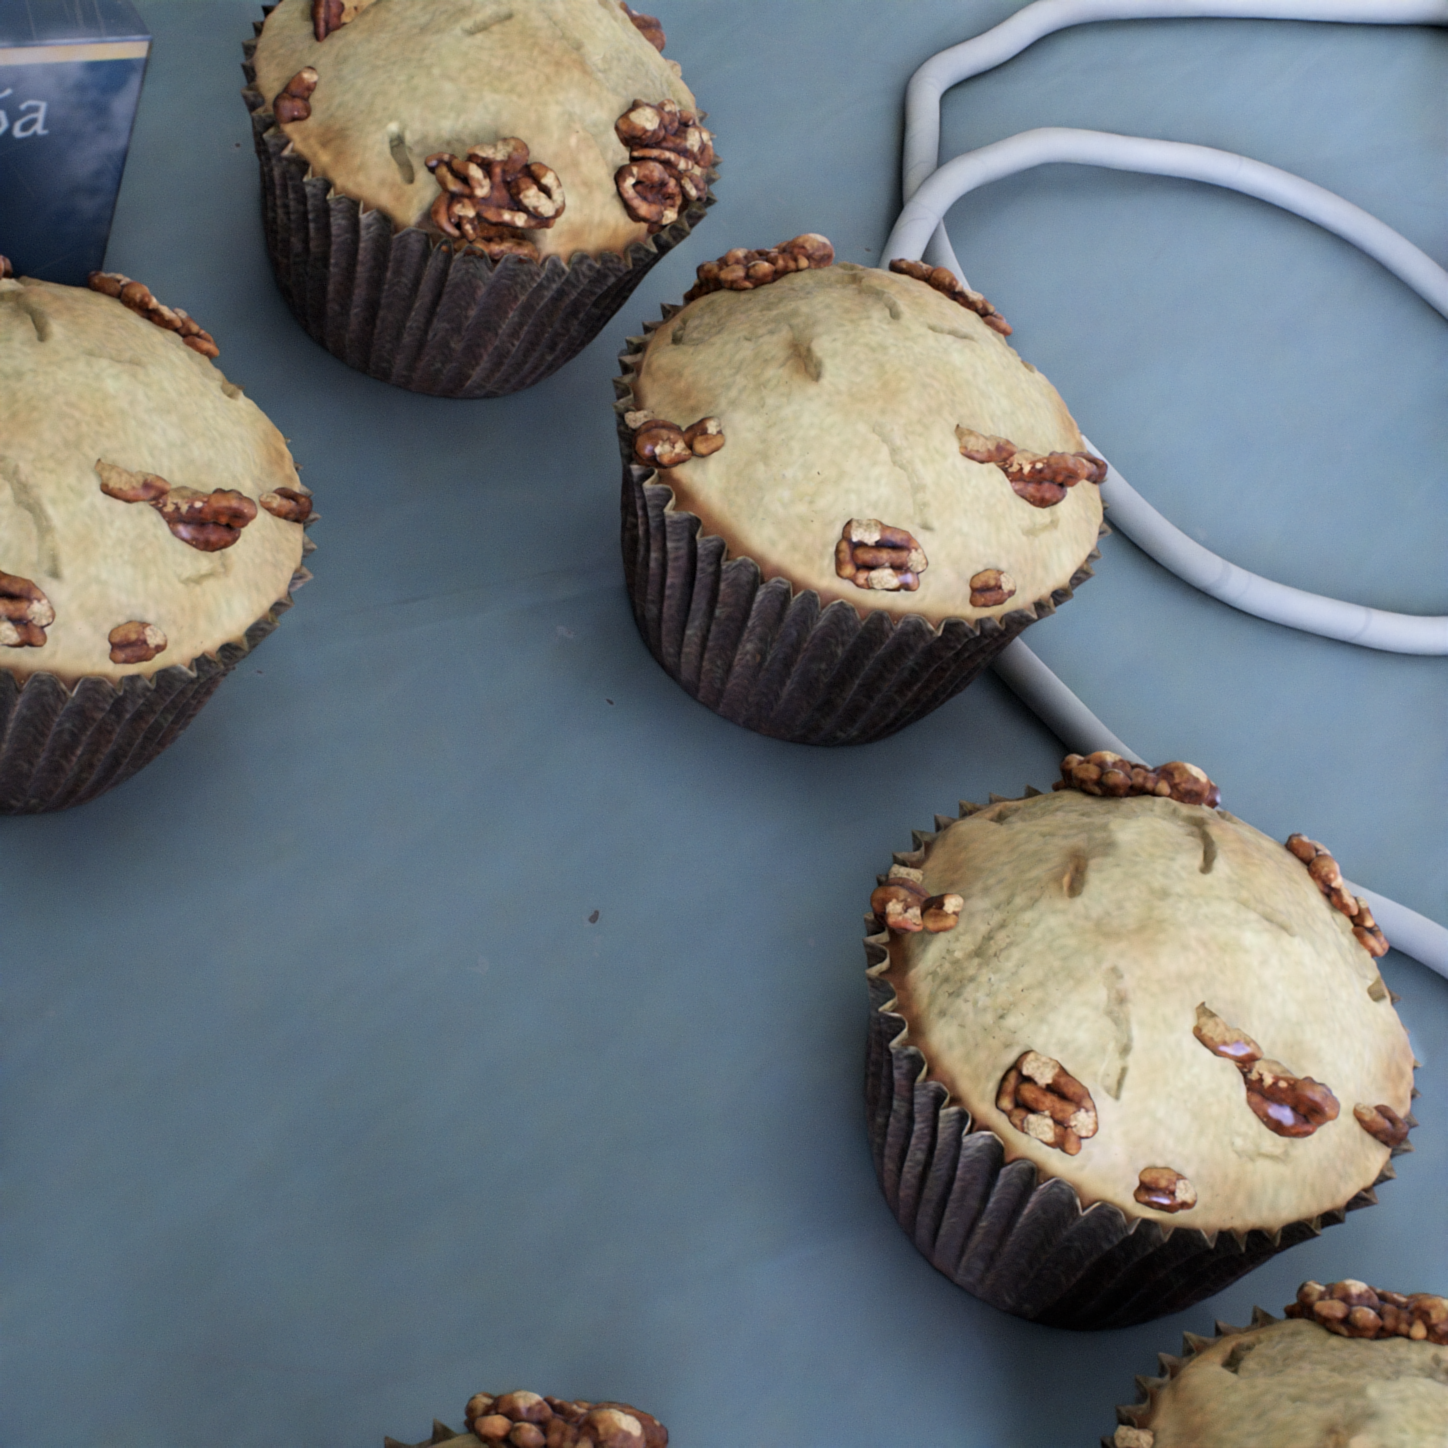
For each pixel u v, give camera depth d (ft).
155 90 1.949
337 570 1.734
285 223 1.796
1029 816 1.535
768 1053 1.600
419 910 1.600
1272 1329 1.394
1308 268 2.146
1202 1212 1.427
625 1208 1.519
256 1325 1.427
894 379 1.642
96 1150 1.463
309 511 1.554
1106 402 1.999
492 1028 1.565
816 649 1.670
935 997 1.462
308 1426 1.402
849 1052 1.614
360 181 1.725
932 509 1.630
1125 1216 1.428
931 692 1.705
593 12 1.780
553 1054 1.565
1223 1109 1.432
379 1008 1.555
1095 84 2.218
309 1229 1.466
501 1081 1.547
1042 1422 1.503
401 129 1.731
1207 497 1.966
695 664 1.718
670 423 1.654
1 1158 1.447
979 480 1.649
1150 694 1.840
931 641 1.643
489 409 1.847
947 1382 1.504
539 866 1.639
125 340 1.522
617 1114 1.552
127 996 1.521
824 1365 1.492
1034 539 1.663
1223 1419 1.333
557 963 1.602
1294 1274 1.599
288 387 1.815
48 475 1.459
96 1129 1.470
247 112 1.959
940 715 1.784
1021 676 1.798
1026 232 2.089
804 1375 1.485
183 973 1.538
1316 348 2.091
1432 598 1.961
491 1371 1.443
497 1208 1.500
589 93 1.748
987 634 1.659
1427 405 2.084
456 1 1.756
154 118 1.933
